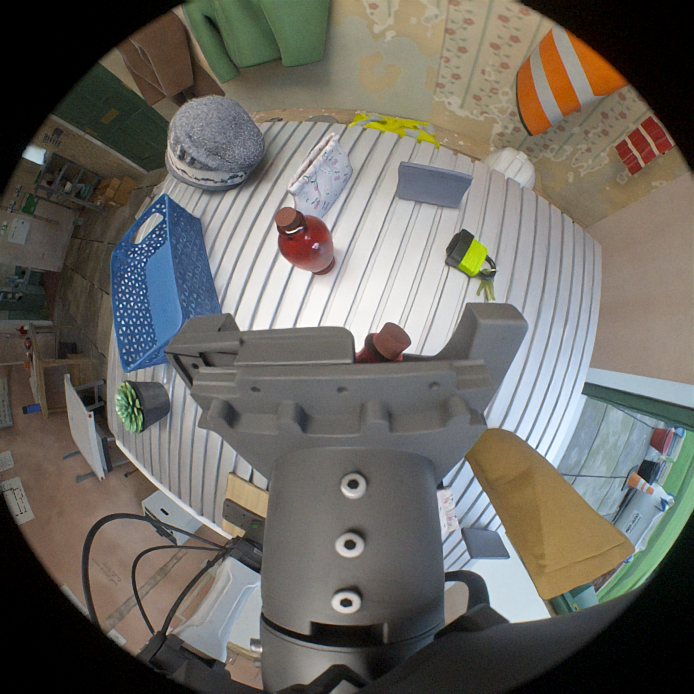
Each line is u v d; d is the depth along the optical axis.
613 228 0.467
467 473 0.345
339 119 0.658
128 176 1.252
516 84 0.224
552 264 0.319
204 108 0.171
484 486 0.207
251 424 0.058
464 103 0.447
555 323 0.322
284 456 0.066
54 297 1.663
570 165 0.428
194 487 0.403
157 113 0.539
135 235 1.299
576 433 1.008
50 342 1.531
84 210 1.469
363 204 0.351
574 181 0.485
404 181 0.286
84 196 0.974
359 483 0.050
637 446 0.884
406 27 0.179
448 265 0.353
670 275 0.183
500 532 0.337
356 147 0.349
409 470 0.059
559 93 0.132
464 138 0.612
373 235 0.351
